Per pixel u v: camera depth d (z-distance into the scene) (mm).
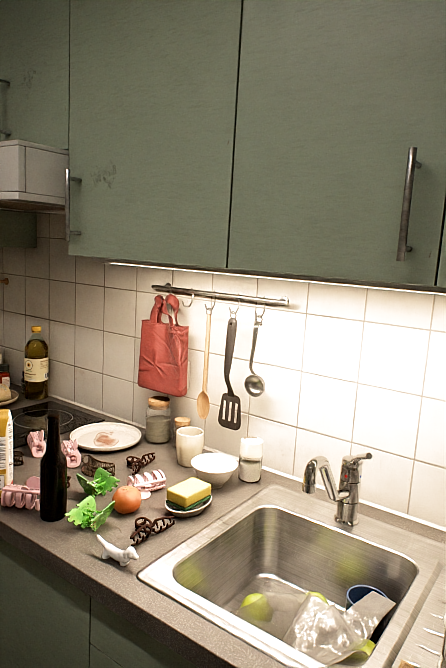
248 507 1193
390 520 1176
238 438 1458
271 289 1347
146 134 1121
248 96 964
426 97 784
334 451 1287
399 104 808
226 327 1444
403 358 1164
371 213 851
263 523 1208
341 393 1261
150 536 1056
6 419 1146
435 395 1131
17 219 1840
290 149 924
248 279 1386
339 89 861
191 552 1006
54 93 1285
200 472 1246
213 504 1202
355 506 1135
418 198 805
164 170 1101
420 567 999
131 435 1585
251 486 1304
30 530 1053
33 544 1016
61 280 1852
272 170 950
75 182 1272
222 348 1460
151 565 955
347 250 881
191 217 1071
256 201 976
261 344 1382
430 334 1124
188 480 1193
